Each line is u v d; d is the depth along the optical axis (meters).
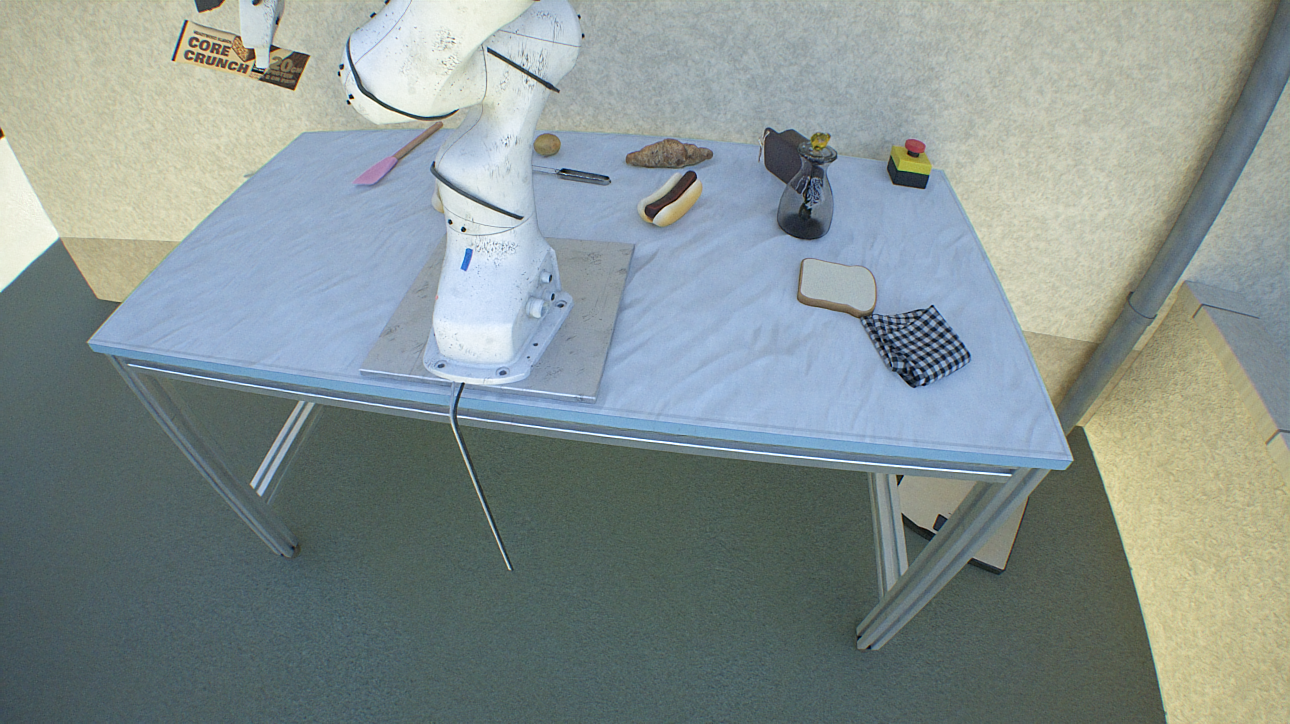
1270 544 0.824
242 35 0.569
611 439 0.718
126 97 1.284
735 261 0.872
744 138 1.195
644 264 0.863
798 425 0.660
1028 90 0.988
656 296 0.812
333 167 1.102
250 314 0.785
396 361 0.704
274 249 0.900
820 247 0.904
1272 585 0.794
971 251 0.917
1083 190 1.103
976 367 0.728
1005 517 0.740
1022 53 0.940
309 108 1.275
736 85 1.114
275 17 0.616
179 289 0.831
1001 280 1.316
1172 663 1.028
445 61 0.467
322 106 1.268
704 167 1.078
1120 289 1.251
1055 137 1.039
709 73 1.106
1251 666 0.791
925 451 0.642
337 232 0.930
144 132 1.369
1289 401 0.893
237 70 0.656
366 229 0.934
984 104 1.032
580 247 0.870
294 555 1.296
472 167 0.590
